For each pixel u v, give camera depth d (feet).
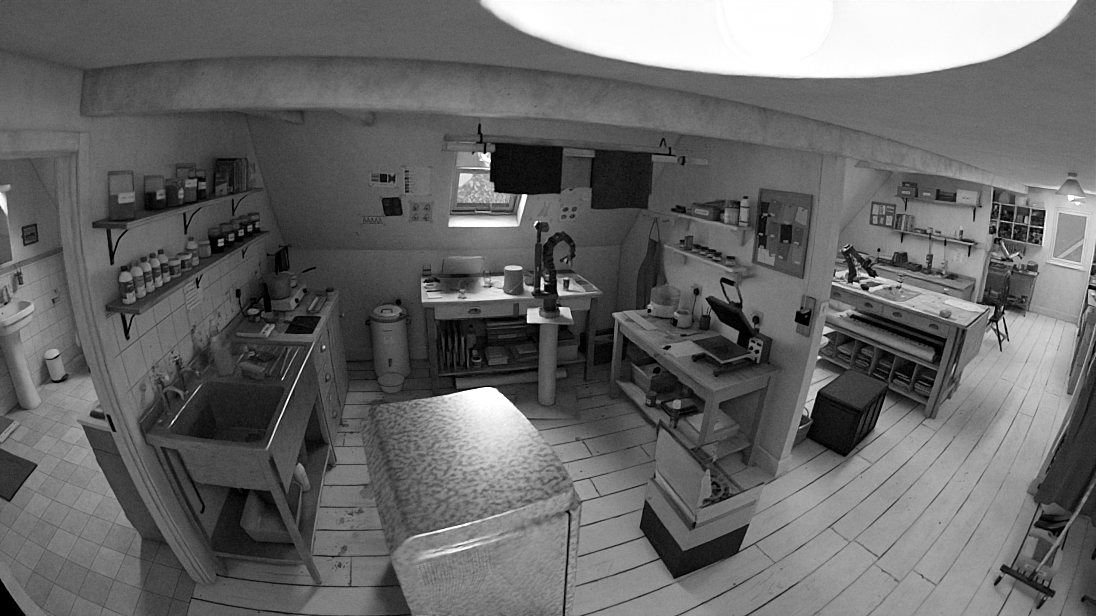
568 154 5.918
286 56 3.158
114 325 2.709
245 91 3.035
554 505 3.505
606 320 14.632
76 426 3.864
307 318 7.437
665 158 6.543
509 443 4.323
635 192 6.330
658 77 4.160
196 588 2.581
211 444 3.190
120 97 2.402
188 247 4.472
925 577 3.546
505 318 12.205
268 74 3.109
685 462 5.082
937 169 8.127
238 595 2.905
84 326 2.249
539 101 4.178
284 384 4.947
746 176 8.885
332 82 3.376
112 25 1.474
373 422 4.350
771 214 8.114
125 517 2.881
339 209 9.878
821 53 1.001
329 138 8.296
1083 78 1.367
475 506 3.243
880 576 3.972
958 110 3.337
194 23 1.912
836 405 7.959
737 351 7.509
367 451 3.962
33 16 0.815
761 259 8.354
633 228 13.705
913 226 15.354
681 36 1.099
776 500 6.517
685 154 7.174
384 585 4.187
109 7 1.235
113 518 2.663
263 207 8.477
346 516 5.426
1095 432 2.397
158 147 3.900
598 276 14.295
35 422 2.903
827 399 8.160
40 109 1.522
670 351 8.451
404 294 11.852
